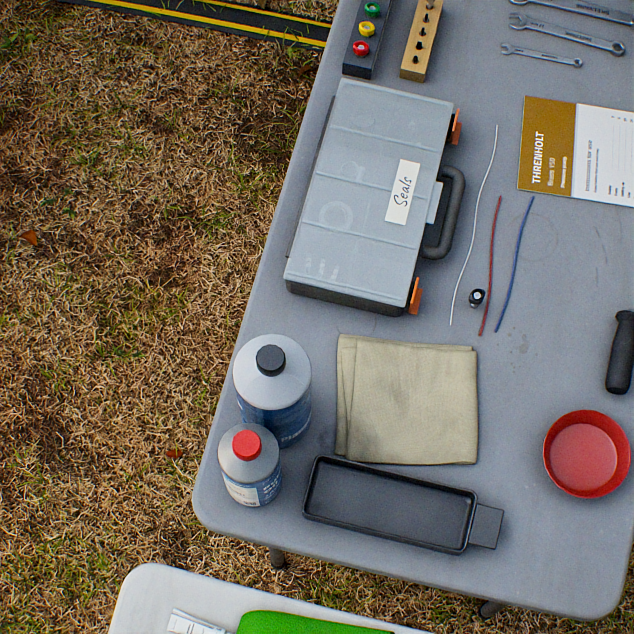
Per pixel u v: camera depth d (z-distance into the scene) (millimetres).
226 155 2435
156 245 2365
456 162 1579
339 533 1409
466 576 1392
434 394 1463
